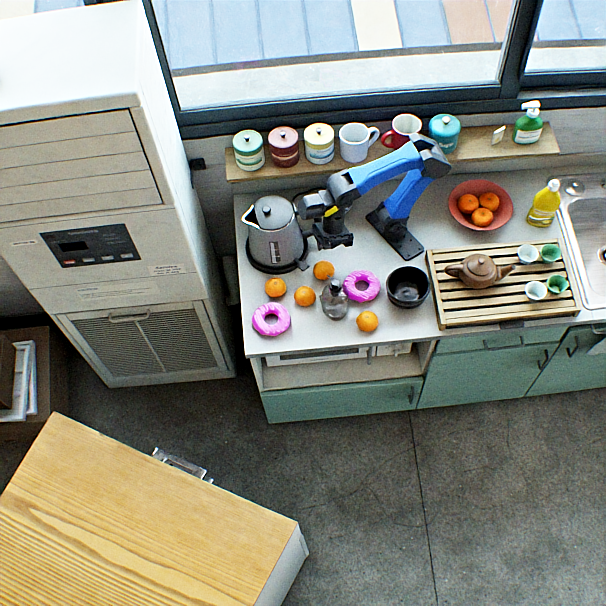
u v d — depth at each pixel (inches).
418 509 111.93
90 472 85.22
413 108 85.62
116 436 118.87
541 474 113.19
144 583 79.58
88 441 86.83
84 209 75.49
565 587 105.53
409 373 102.76
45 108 60.96
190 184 89.15
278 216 85.45
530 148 87.38
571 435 115.56
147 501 83.55
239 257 93.48
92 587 79.53
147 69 65.99
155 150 67.86
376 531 110.81
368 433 117.43
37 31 64.46
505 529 109.88
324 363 103.94
